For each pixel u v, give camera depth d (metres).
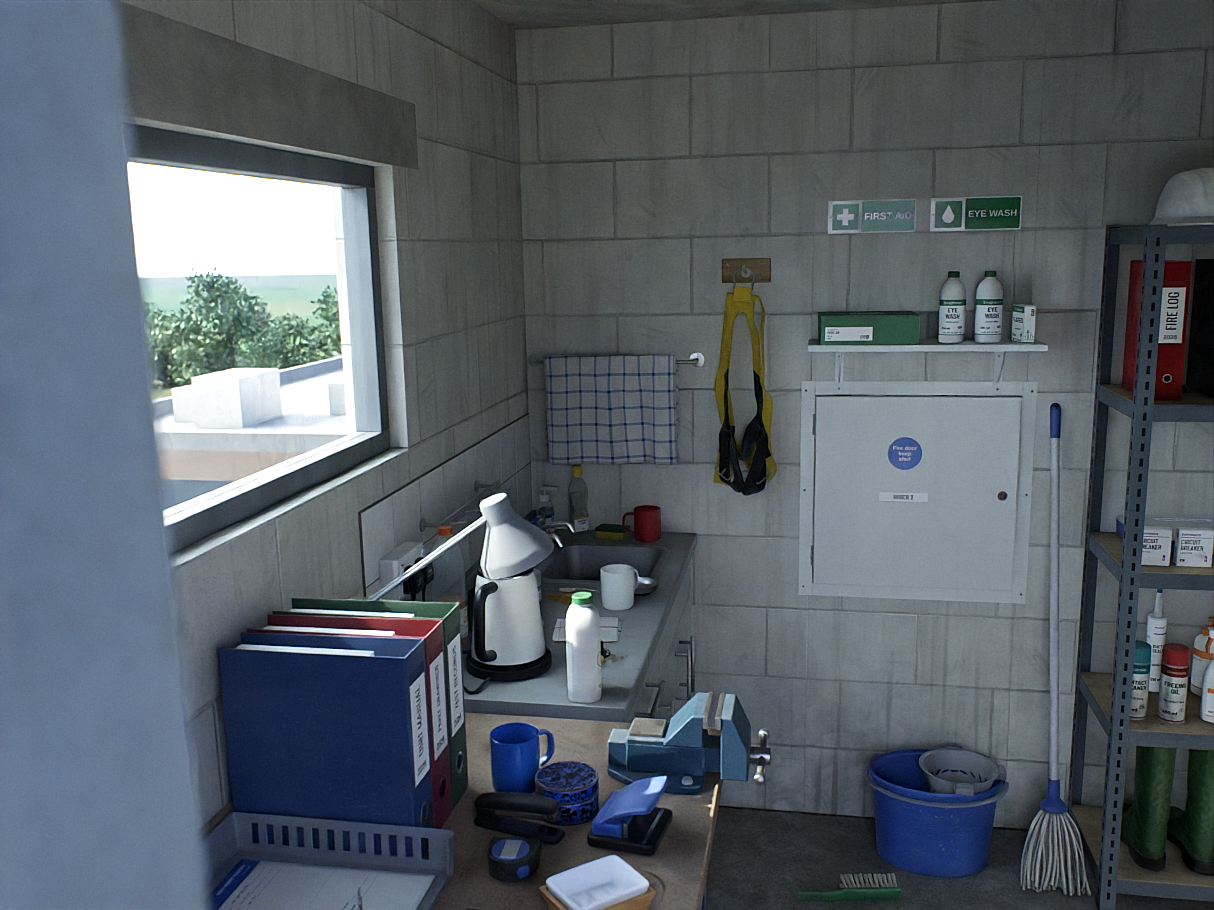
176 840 0.218
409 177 2.326
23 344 0.174
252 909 1.452
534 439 3.344
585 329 3.247
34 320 0.176
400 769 1.527
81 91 0.187
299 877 1.524
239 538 1.657
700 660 3.380
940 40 2.911
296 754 1.555
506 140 3.049
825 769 3.371
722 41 3.016
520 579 2.188
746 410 3.202
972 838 3.021
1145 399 2.608
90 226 0.190
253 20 1.673
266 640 1.604
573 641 2.052
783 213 3.074
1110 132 2.875
